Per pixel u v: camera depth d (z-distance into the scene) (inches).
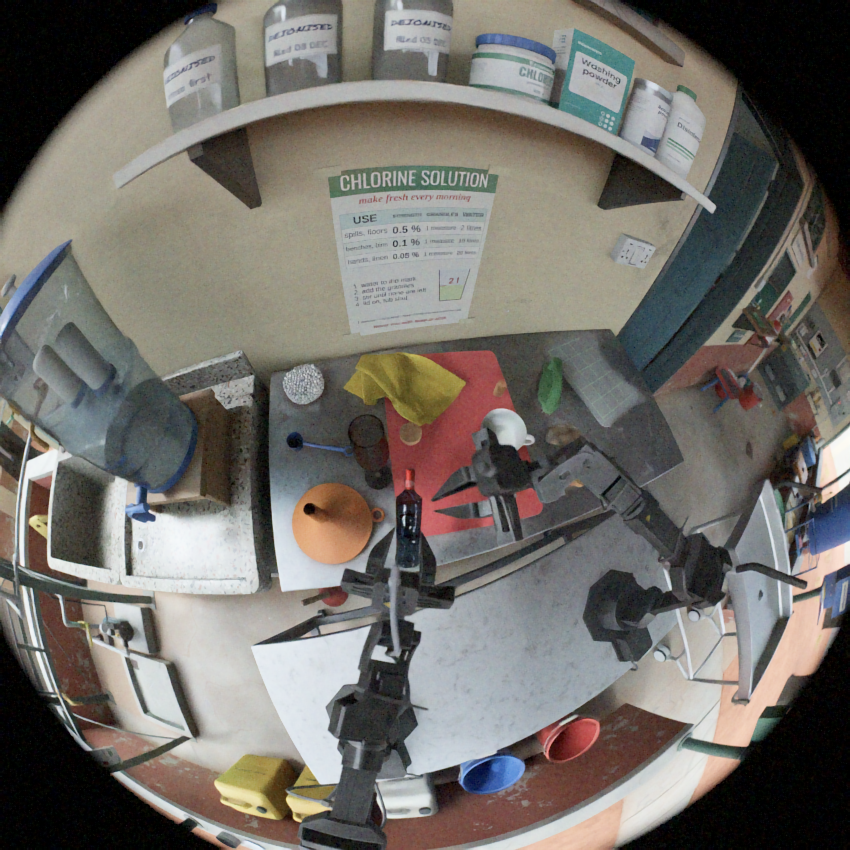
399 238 18.77
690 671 23.81
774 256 17.99
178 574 17.28
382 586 9.87
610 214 18.24
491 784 19.42
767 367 83.96
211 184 10.52
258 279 18.37
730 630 32.35
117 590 34.00
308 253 17.98
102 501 26.22
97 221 7.01
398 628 10.91
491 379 28.24
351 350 28.61
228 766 17.95
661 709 26.13
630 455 25.19
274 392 26.46
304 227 16.03
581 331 33.40
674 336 58.16
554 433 25.91
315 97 4.77
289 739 26.98
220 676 31.62
